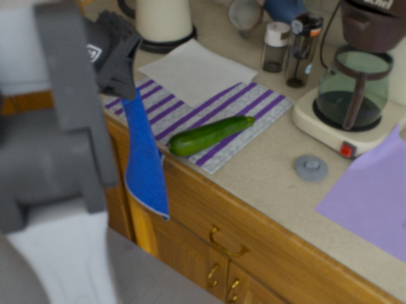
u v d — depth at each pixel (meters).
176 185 0.847
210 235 0.814
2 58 0.249
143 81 0.960
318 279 0.687
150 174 0.680
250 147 0.801
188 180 0.760
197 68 1.003
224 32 1.153
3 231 0.249
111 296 0.310
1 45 0.244
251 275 0.858
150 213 1.028
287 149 0.798
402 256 0.623
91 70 0.233
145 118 0.637
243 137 0.817
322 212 0.684
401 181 0.738
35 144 0.237
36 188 0.243
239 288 0.917
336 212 0.684
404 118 0.810
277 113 0.876
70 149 0.241
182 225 0.949
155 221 1.052
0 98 0.256
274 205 0.694
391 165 0.768
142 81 0.959
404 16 0.577
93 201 0.259
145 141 0.651
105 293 0.305
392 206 0.695
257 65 1.025
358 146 0.754
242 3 1.024
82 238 0.273
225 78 0.972
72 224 0.265
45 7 0.227
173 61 1.026
